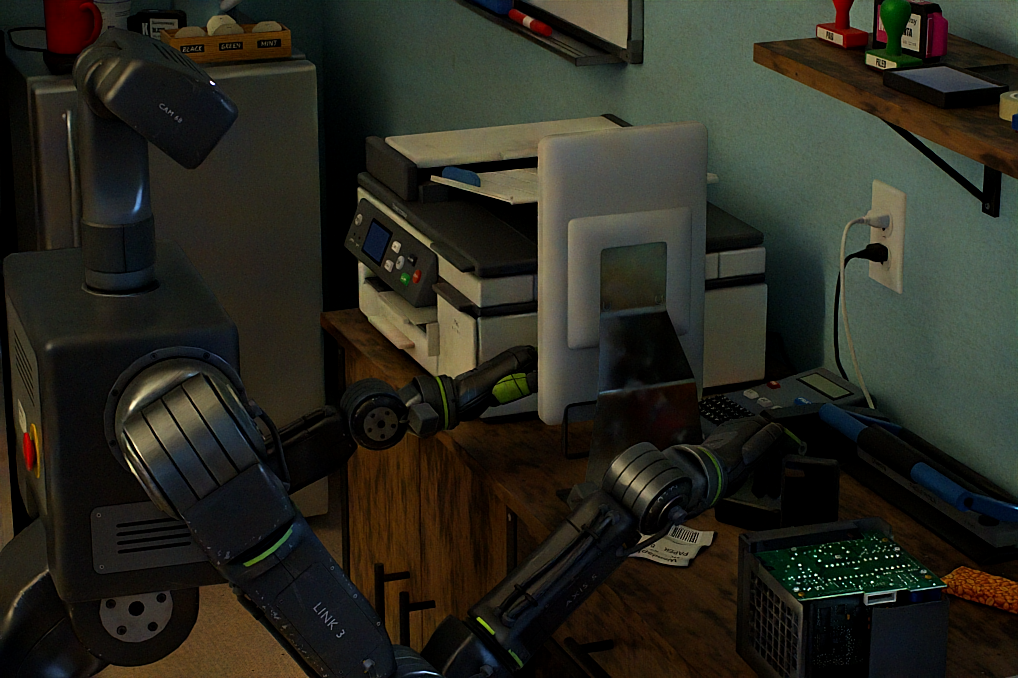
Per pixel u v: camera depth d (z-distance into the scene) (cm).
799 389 292.6
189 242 430.3
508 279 289.1
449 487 300.3
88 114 223.6
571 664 269.9
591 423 294.6
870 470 277.6
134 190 226.8
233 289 435.6
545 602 228.4
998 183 266.5
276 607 217.8
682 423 269.3
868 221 288.1
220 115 219.9
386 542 326.2
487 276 288.2
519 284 289.7
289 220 435.5
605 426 265.9
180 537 224.7
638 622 245.5
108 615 227.2
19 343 232.2
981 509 254.1
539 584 229.2
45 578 231.2
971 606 246.8
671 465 232.2
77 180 420.2
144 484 211.0
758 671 232.7
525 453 285.7
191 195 428.0
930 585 225.9
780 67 262.7
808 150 305.9
